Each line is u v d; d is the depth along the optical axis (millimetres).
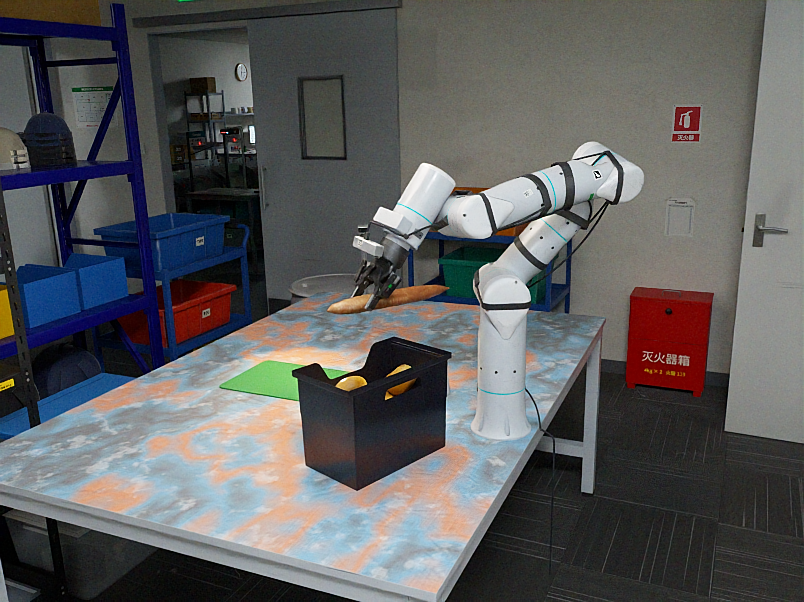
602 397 4163
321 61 4758
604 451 3536
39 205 5958
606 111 4165
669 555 2733
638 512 3017
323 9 4650
